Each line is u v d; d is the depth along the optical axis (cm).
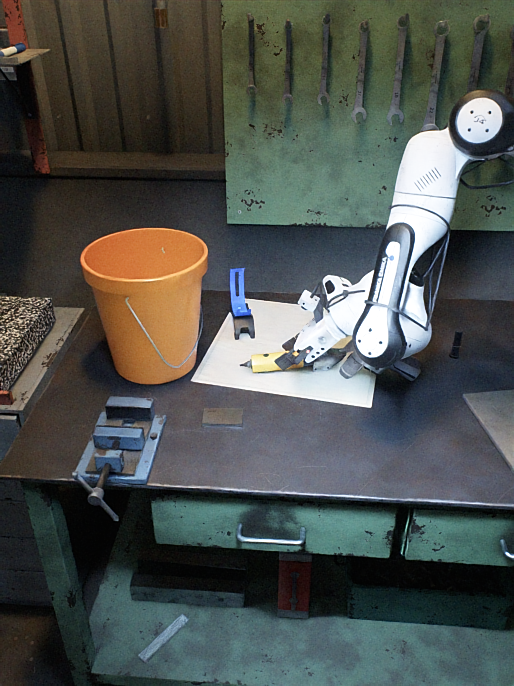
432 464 120.6
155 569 178.6
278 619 168.3
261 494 115.4
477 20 142.2
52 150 187.0
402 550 126.7
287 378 143.8
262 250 182.9
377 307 115.5
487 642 162.5
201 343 156.3
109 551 209.3
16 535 170.7
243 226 179.5
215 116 177.0
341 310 128.4
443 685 153.4
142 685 157.4
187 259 145.3
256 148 163.9
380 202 168.7
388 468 119.7
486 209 167.3
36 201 180.8
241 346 154.9
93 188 177.3
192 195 176.0
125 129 181.3
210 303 173.0
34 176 177.1
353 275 184.6
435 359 149.9
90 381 143.4
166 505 123.3
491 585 168.8
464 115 103.4
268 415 133.0
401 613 165.1
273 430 129.0
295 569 158.2
